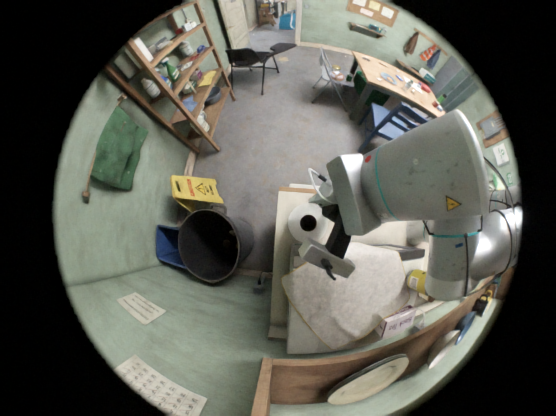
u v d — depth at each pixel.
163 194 1.161
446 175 0.066
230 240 1.538
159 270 0.964
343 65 1.779
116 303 0.293
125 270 0.627
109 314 0.187
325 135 1.633
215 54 0.816
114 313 0.223
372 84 0.942
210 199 1.376
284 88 1.703
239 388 0.207
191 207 1.386
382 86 0.918
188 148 1.453
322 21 1.038
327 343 0.346
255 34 1.954
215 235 1.447
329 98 1.687
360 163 0.168
